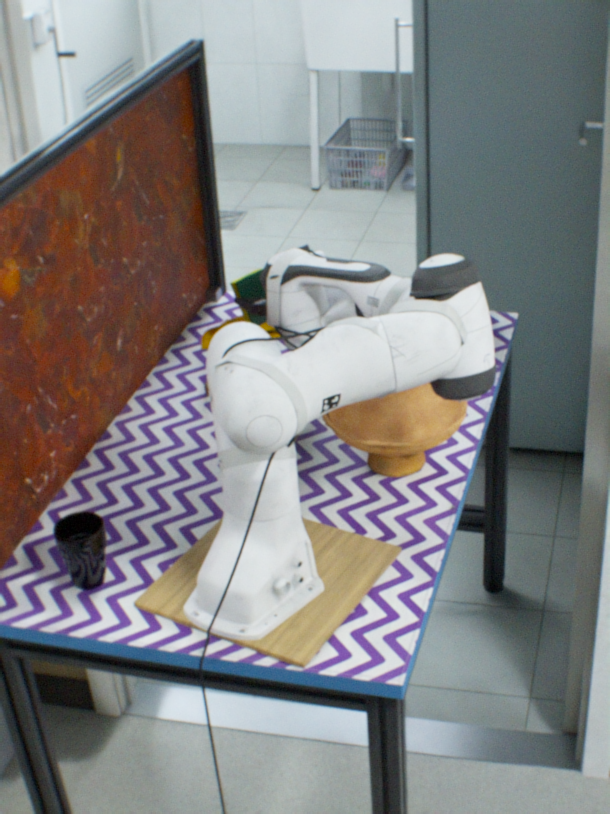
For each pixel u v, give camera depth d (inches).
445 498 82.10
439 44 115.15
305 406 65.07
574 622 95.88
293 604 72.04
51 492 82.52
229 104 227.11
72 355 83.57
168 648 70.13
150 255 94.80
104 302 87.65
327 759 100.94
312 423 90.39
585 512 90.12
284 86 223.27
